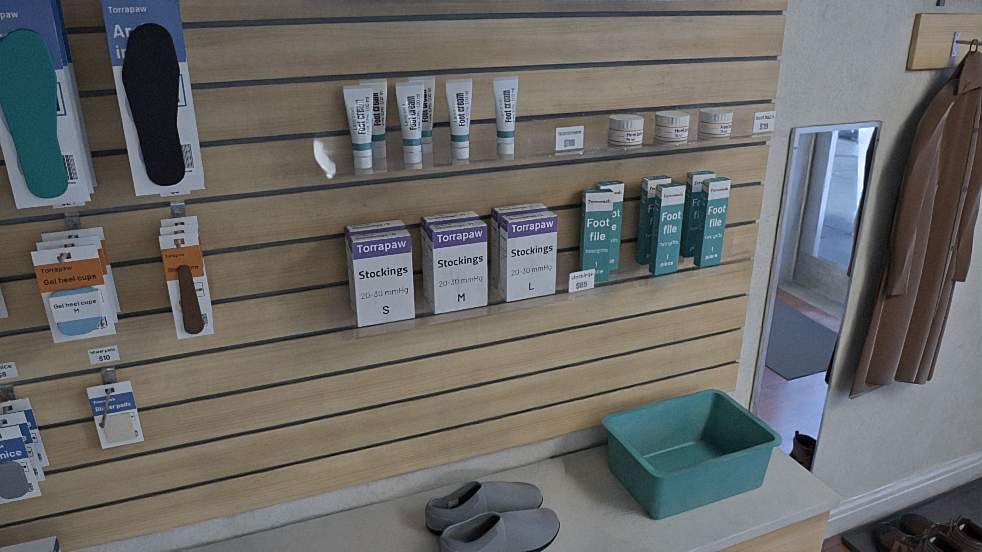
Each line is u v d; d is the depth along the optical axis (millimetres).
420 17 1304
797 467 1741
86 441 1328
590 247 1488
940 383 2373
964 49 1841
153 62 1049
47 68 999
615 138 1394
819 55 1688
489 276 1534
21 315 1208
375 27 1267
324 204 1345
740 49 1573
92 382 1295
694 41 1522
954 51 1823
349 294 1427
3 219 1147
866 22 1708
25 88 997
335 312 1430
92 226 1204
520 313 1598
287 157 1289
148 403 1349
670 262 1557
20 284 1191
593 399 1769
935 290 1998
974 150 1858
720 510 1601
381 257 1292
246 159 1263
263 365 1411
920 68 1803
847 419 2237
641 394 1825
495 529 1443
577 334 1679
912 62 1788
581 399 1758
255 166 1273
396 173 1377
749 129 1660
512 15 1367
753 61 1598
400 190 1392
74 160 1061
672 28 1491
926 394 2363
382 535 1536
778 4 1570
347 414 1523
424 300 1496
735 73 1591
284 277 1365
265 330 1387
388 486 1653
